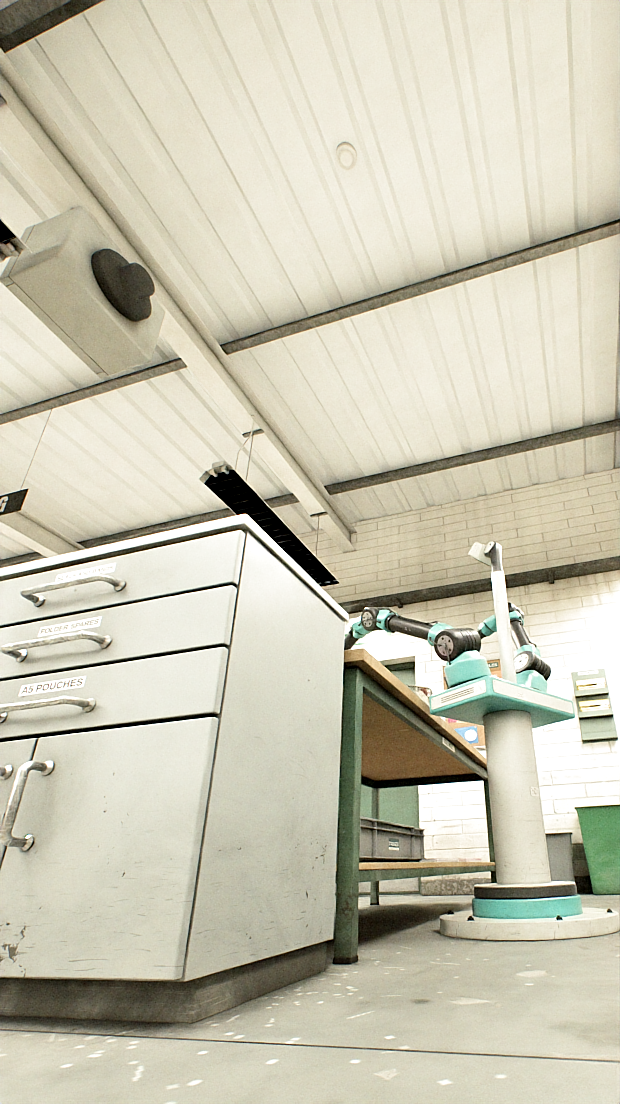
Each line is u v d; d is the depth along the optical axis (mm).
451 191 2781
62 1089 504
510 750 1772
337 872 1208
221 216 2852
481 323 3463
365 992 858
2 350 3554
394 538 5162
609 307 3392
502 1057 546
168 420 4114
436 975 973
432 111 2485
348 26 2226
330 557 5291
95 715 910
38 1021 752
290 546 4114
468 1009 734
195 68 2326
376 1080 498
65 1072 548
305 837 1047
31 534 4955
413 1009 744
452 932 1498
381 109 2472
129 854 780
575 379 3889
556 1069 509
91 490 4825
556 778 3821
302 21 2208
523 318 3441
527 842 1646
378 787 3266
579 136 2610
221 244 3003
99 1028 706
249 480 4811
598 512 4640
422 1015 713
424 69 2353
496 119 2519
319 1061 554
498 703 1757
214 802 809
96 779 853
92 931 746
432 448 4504
